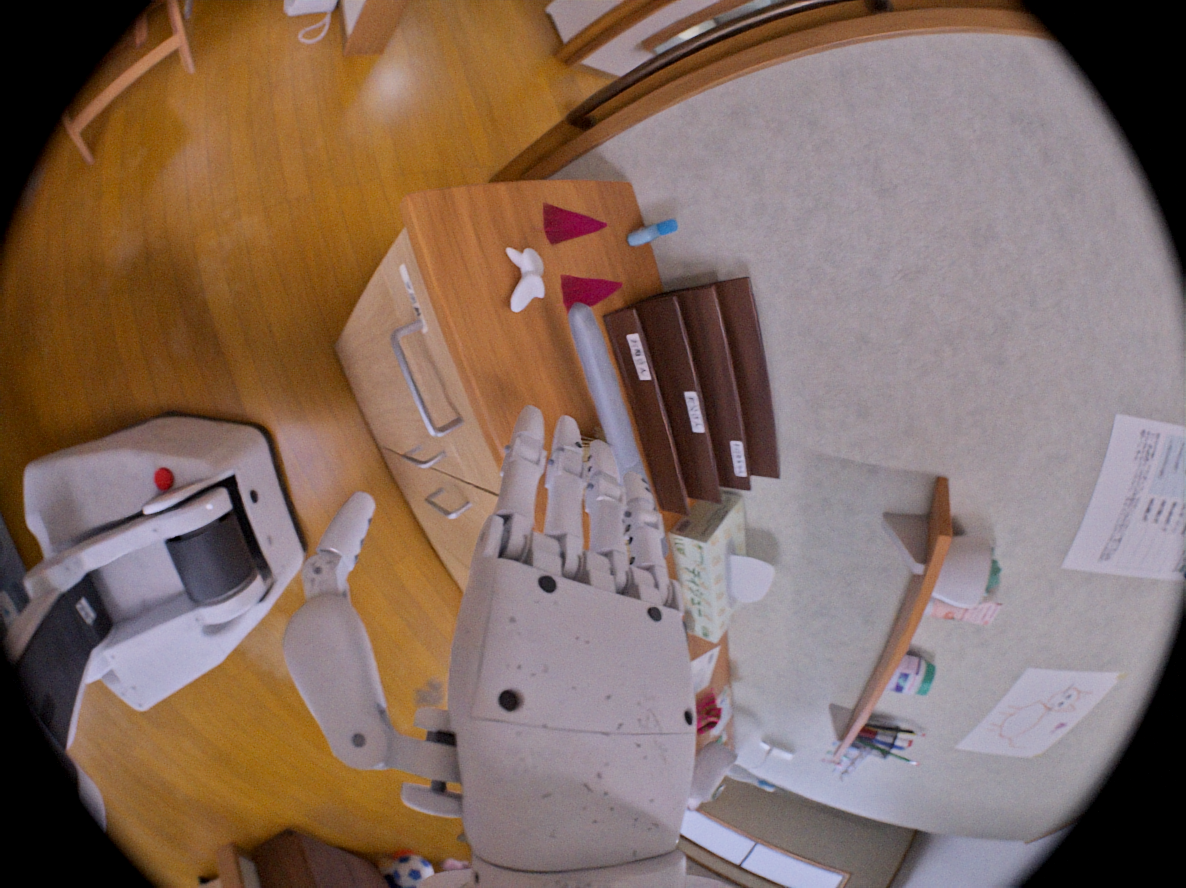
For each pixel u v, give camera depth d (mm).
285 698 729
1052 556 188
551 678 77
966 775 313
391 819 909
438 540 921
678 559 506
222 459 466
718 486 435
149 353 472
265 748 635
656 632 107
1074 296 110
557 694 75
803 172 264
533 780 56
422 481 684
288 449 789
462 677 73
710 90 267
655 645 102
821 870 1084
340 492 899
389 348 453
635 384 395
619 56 1213
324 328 827
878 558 395
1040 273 134
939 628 344
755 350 380
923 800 431
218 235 554
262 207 625
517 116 1128
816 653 552
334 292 830
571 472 155
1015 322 176
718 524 479
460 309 271
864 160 215
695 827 1862
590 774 63
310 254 760
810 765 746
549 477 153
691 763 76
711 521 490
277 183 634
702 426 404
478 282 279
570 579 116
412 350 391
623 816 57
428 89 860
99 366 351
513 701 71
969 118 113
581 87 1321
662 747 76
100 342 343
